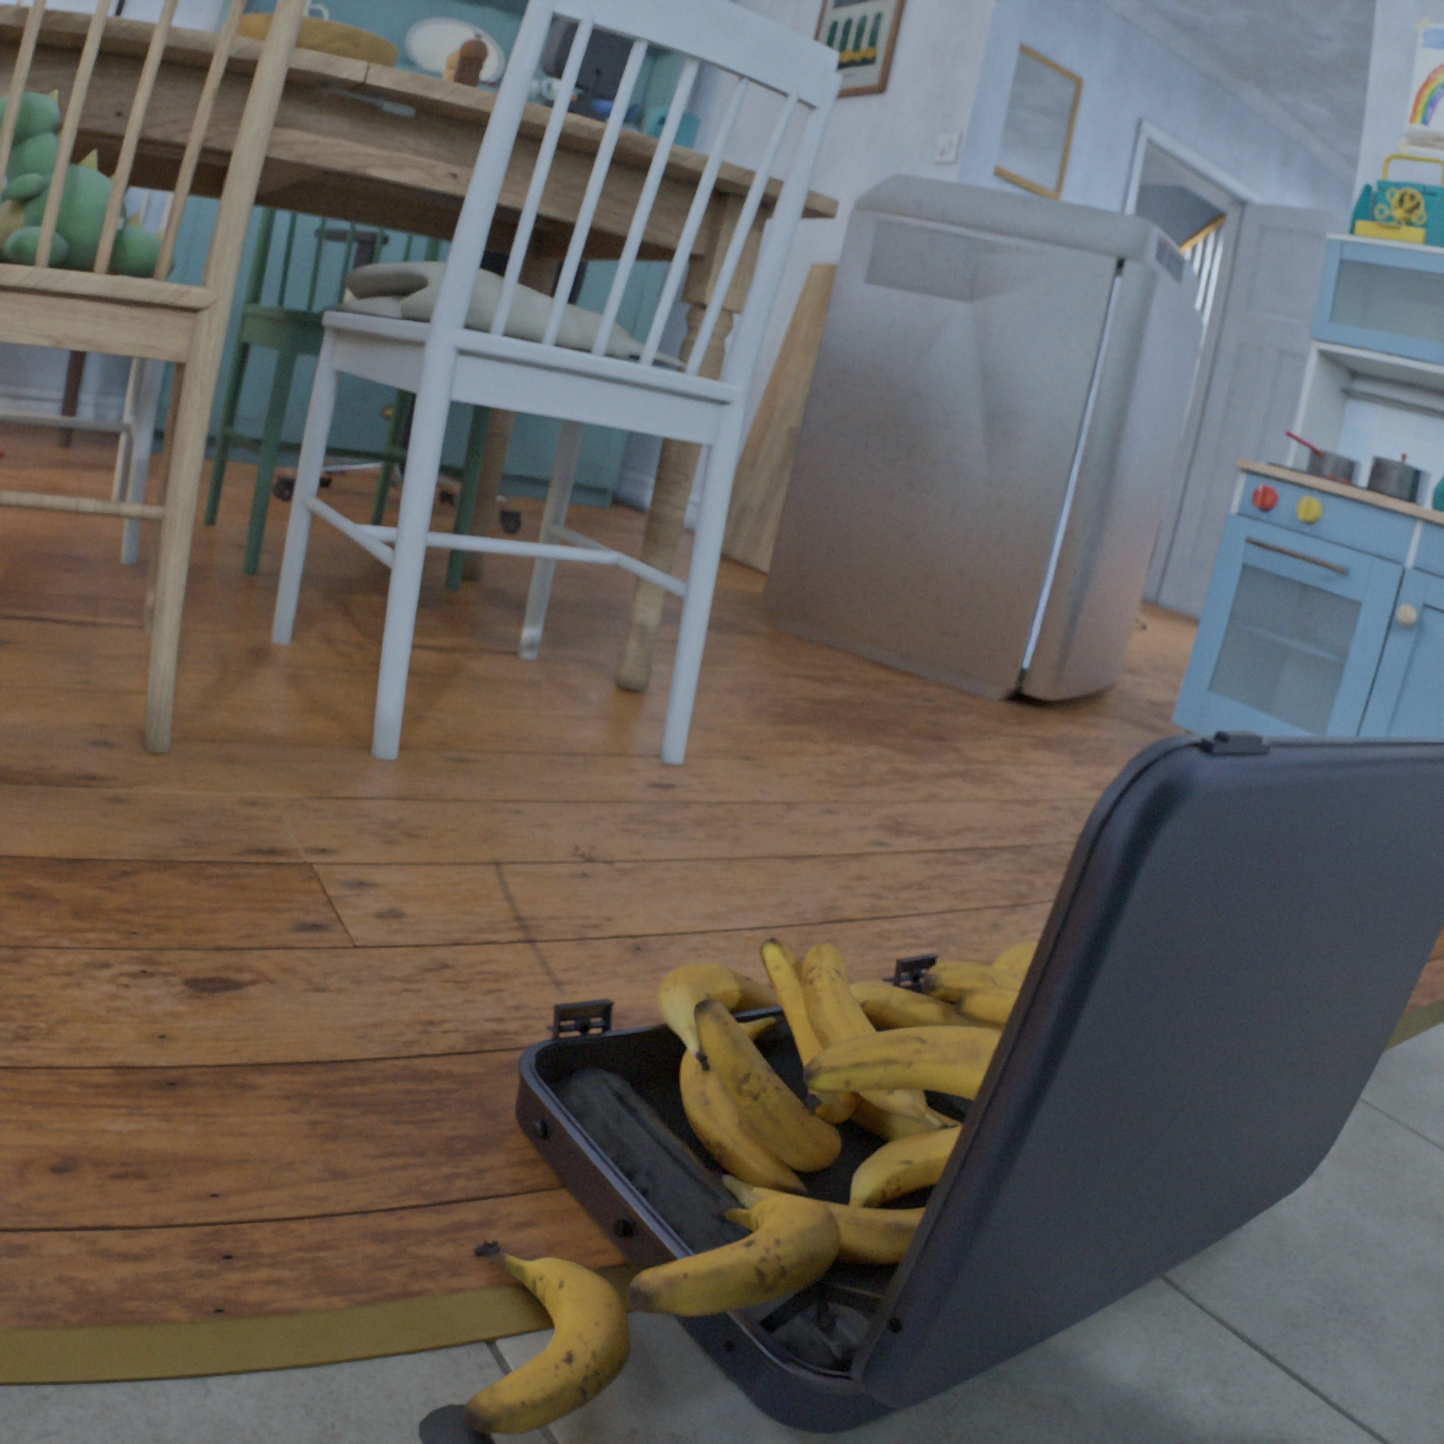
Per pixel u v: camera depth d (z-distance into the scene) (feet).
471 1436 1.368
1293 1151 2.039
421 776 4.053
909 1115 2.326
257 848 3.189
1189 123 15.200
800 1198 1.752
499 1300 1.764
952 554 7.501
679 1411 1.611
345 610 6.086
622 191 4.971
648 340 4.357
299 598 6.114
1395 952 1.926
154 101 3.807
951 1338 1.442
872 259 7.537
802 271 11.446
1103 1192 1.516
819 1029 2.380
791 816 4.534
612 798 4.289
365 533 4.408
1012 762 6.100
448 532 9.265
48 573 5.428
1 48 3.387
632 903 3.464
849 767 5.352
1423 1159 2.718
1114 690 9.055
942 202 7.307
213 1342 1.477
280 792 3.609
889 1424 1.653
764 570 10.785
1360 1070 2.105
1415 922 1.938
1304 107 15.502
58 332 3.205
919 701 7.029
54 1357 1.320
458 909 3.158
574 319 4.360
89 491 7.826
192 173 3.226
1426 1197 2.522
